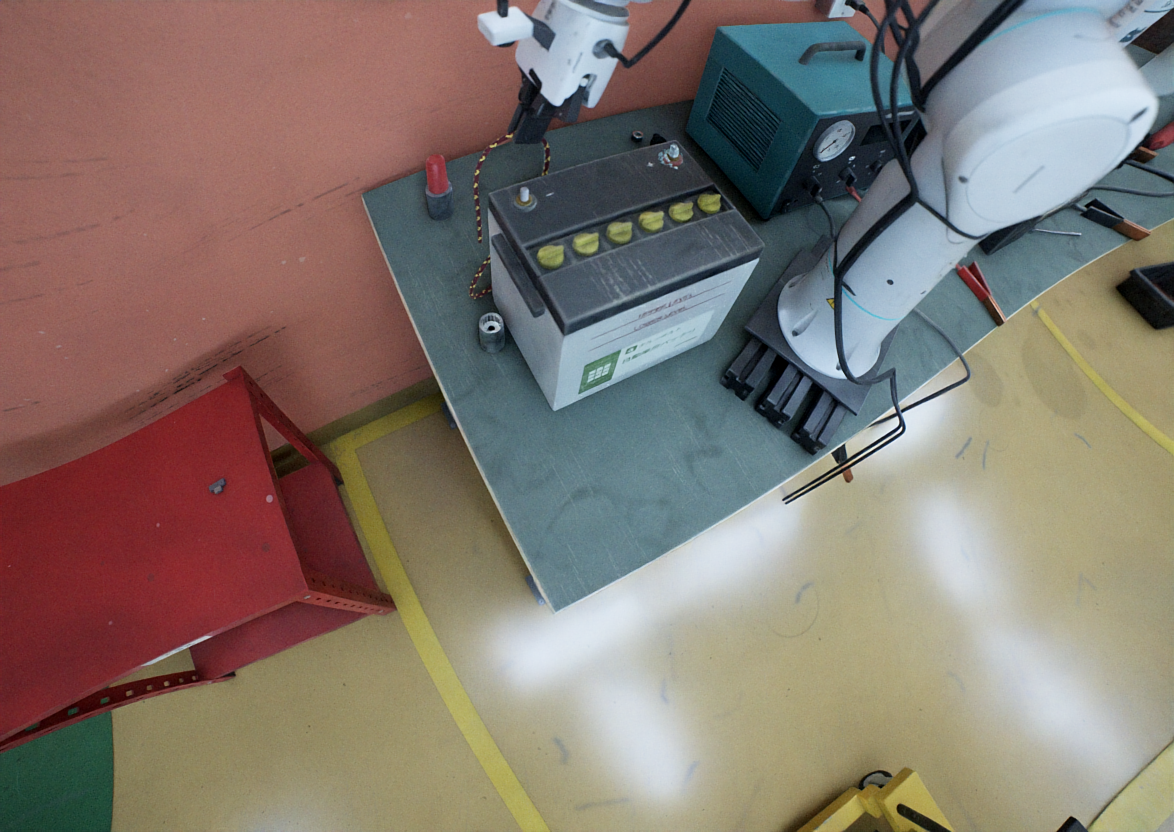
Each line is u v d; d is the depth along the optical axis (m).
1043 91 0.299
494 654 1.267
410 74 0.638
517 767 1.155
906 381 0.735
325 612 1.147
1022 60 0.315
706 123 0.810
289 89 0.554
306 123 0.615
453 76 0.678
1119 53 0.302
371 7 0.517
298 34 0.499
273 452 1.308
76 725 1.063
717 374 0.705
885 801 1.024
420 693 1.206
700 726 1.233
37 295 0.583
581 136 0.854
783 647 1.329
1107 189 1.030
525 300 0.520
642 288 0.503
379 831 1.045
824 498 1.503
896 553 1.454
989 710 1.277
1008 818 1.178
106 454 0.760
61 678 0.631
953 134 0.350
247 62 0.494
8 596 0.665
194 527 0.738
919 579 1.426
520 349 0.684
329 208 0.774
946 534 1.490
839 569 1.424
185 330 0.789
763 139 0.731
